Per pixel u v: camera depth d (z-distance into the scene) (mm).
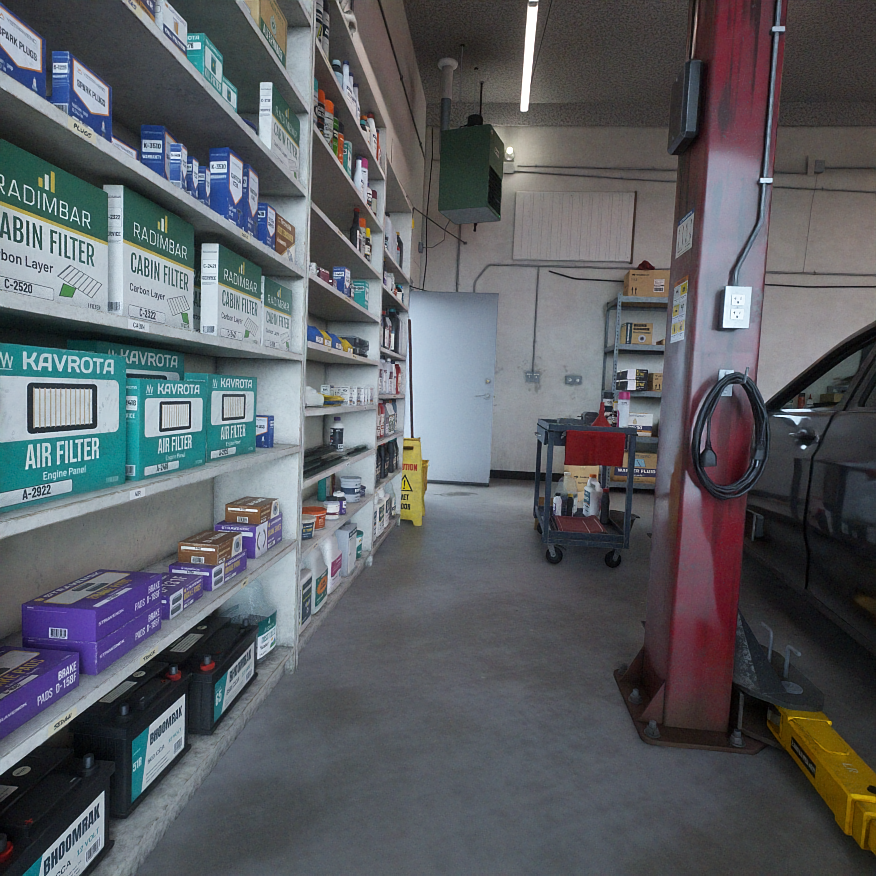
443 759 1533
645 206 6428
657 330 6501
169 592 1244
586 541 3326
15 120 806
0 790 948
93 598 1028
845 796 1277
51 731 847
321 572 2287
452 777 1463
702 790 1455
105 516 1388
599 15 4928
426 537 3874
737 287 1569
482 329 6017
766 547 2658
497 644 2256
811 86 5869
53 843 921
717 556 1663
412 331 6089
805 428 2337
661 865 1214
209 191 1275
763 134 1578
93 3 936
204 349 1516
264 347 1559
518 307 6634
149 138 1270
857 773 1346
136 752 1168
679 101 1689
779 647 2345
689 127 1652
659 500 1862
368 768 1483
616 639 2353
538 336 6633
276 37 1626
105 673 993
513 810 1356
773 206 6299
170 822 1259
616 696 1899
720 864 1223
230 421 1483
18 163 797
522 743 1619
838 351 2443
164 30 1078
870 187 6193
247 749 1539
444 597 2750
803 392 6393
